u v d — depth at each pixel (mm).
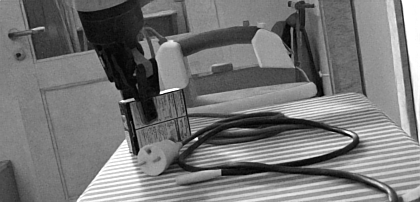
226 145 770
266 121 777
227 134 778
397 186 525
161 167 684
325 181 570
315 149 681
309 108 896
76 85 2847
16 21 2792
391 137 673
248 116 876
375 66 2225
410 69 1089
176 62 997
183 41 1018
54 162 2911
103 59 812
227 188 602
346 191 535
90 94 2852
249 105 994
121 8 709
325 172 579
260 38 1001
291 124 802
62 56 2817
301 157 660
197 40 1014
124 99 815
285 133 776
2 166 2815
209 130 814
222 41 1013
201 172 632
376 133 700
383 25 2196
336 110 852
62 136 2898
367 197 512
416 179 533
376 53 2216
